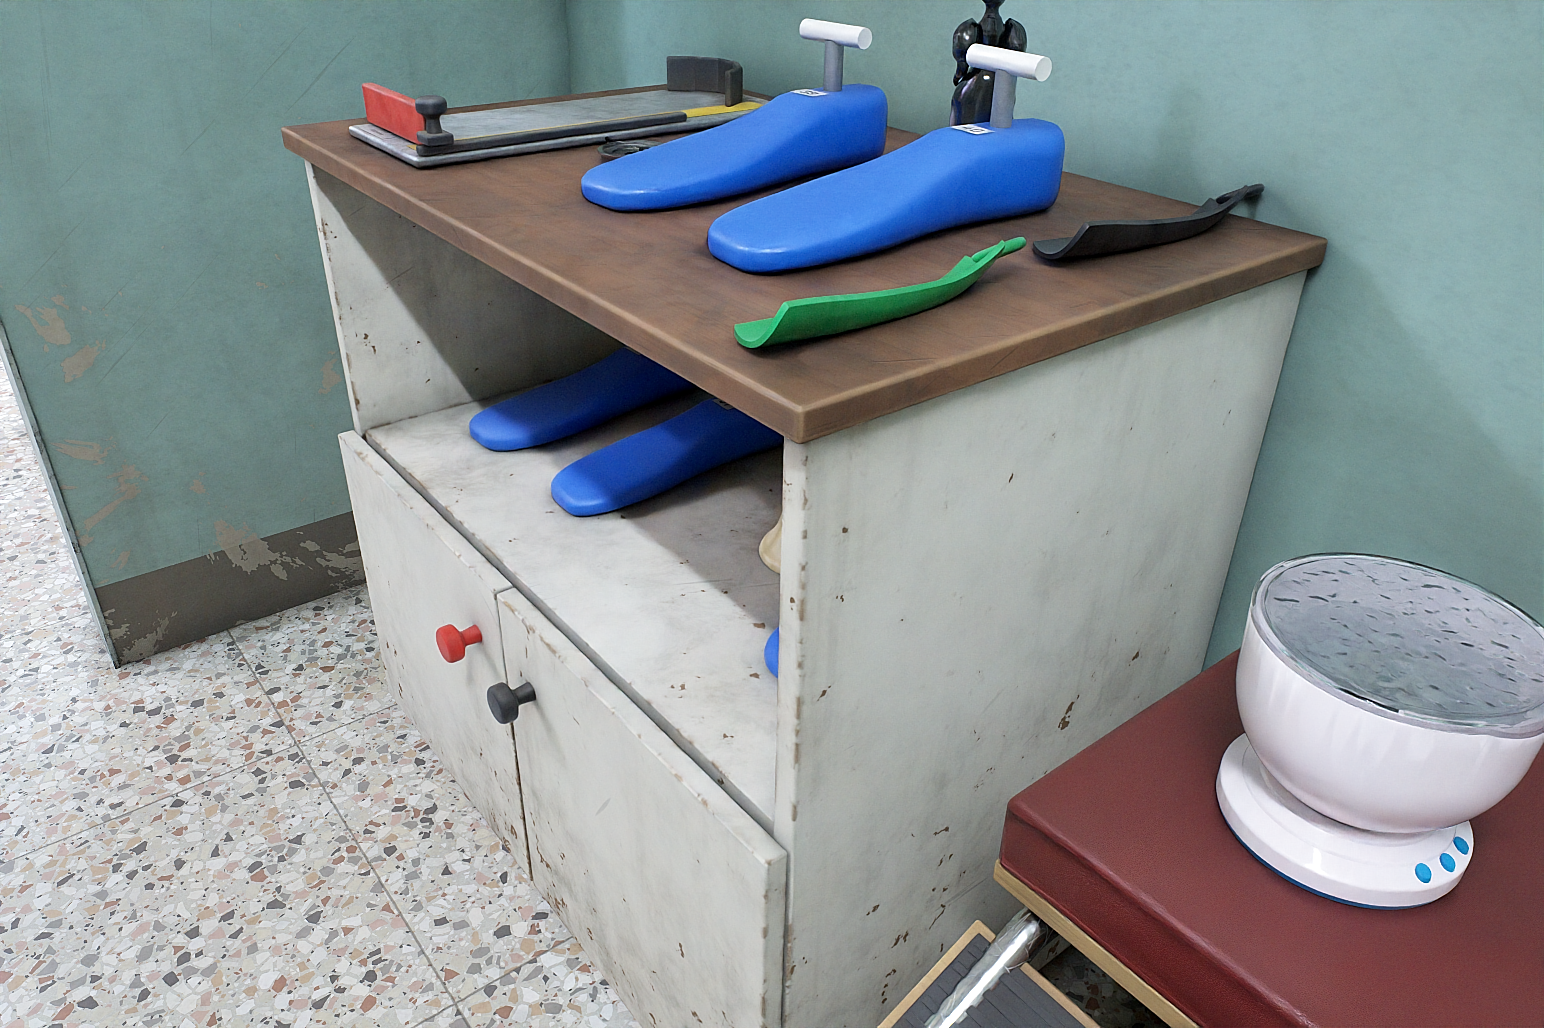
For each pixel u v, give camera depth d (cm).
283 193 122.6
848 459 51.6
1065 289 60.9
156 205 115.4
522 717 87.2
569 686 77.0
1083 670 75.3
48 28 104.0
